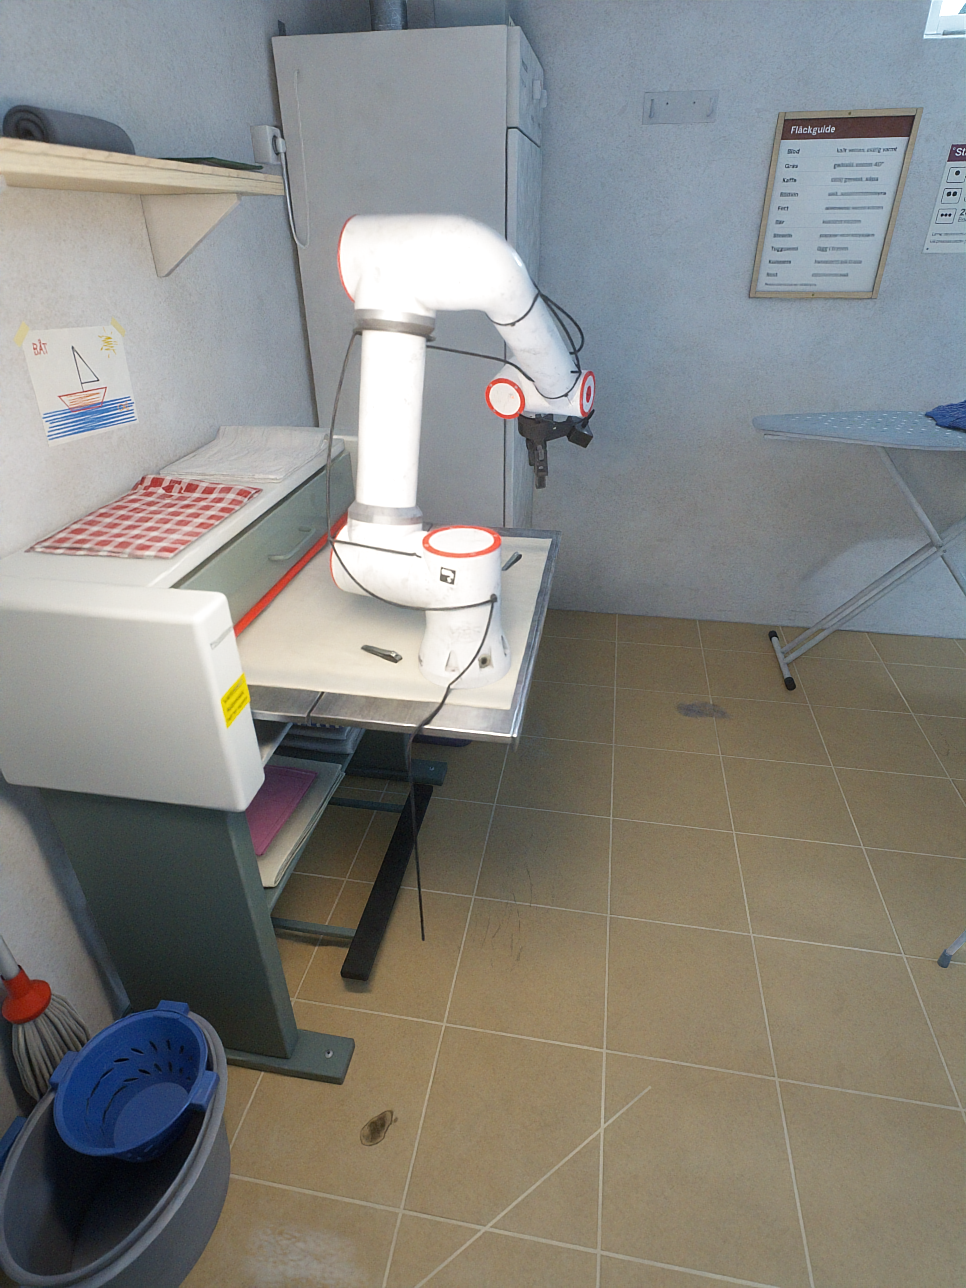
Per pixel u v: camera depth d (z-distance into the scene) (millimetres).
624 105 2189
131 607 901
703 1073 1401
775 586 2876
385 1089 1380
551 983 1570
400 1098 1366
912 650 2778
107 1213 1206
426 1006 1526
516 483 2292
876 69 2049
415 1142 1300
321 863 1872
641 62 2131
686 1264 1144
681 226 2320
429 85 1744
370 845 1924
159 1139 1089
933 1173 1251
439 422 2155
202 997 1339
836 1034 1466
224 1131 1233
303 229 1953
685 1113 1338
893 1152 1279
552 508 2873
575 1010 1516
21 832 1196
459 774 2171
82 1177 1200
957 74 2025
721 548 2836
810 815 2009
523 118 1835
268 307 1888
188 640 895
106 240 1281
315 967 1608
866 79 2063
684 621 2995
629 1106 1349
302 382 2130
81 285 1231
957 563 2707
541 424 1462
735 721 2391
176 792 1042
